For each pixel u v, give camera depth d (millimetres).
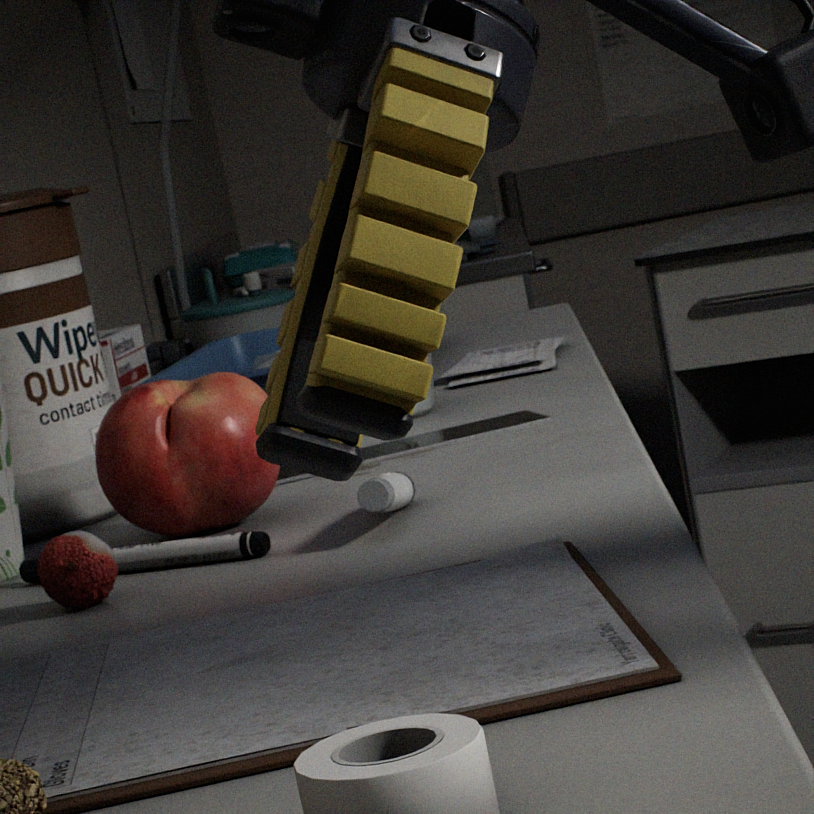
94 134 2362
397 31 438
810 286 2390
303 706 699
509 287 2577
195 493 1048
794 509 2493
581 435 1155
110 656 826
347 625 801
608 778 583
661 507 927
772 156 506
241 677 753
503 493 1031
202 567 993
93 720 734
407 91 432
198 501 1051
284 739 665
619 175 3508
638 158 3502
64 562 937
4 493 1054
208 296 2283
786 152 501
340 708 688
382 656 745
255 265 2868
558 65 3492
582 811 561
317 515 1069
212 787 646
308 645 781
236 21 455
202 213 3143
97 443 1060
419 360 428
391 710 675
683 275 2464
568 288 3570
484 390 1409
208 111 3453
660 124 3515
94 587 940
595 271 3564
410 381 421
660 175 3509
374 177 423
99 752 691
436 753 551
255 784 640
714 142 3499
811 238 2379
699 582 781
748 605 2545
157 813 631
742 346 2462
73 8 2380
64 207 1165
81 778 666
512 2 455
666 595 771
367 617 808
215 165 3411
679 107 3509
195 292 2746
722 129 3518
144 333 2443
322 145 3513
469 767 553
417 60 437
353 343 419
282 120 3504
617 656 687
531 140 3517
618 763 594
